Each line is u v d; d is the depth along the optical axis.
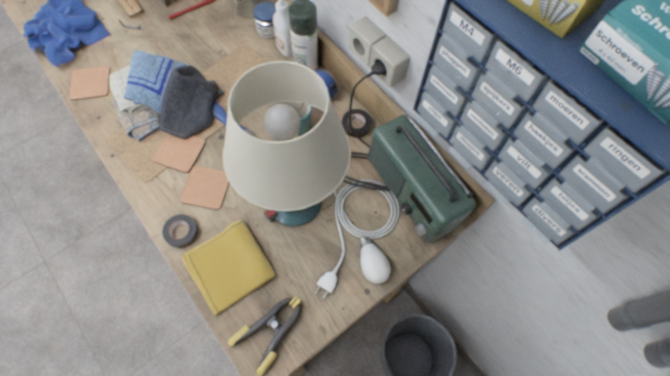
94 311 1.792
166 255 0.961
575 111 0.458
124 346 1.735
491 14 0.487
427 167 0.897
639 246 0.694
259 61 1.186
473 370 1.692
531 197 0.634
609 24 0.423
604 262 0.779
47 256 1.890
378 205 1.011
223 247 0.956
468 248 1.171
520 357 1.297
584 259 0.818
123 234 1.932
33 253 1.895
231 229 0.959
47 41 1.206
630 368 0.893
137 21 1.251
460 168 0.950
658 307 0.667
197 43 1.217
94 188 2.026
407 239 0.977
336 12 1.032
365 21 0.935
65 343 1.740
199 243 0.973
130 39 1.223
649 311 0.686
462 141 0.651
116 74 1.103
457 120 0.633
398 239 0.977
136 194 1.023
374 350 1.730
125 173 1.046
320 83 0.717
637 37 0.406
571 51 0.465
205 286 0.920
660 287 0.706
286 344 0.883
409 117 0.936
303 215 0.982
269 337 0.889
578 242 0.804
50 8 1.235
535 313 1.079
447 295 1.492
